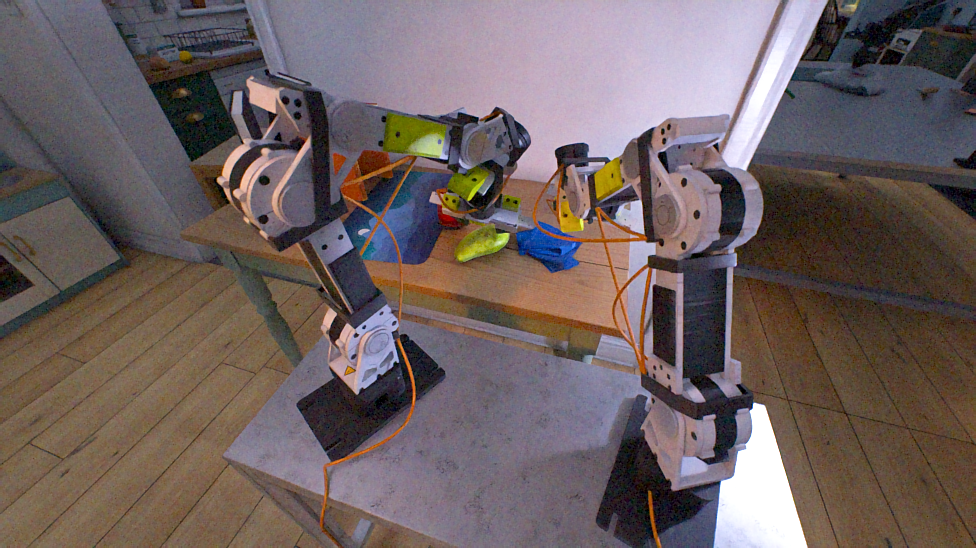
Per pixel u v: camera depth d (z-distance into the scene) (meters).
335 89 1.177
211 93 2.104
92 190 2.014
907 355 1.559
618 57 0.890
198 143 2.098
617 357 1.528
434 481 0.495
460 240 0.897
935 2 1.728
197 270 2.058
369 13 1.002
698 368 0.393
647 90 0.914
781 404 1.393
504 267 0.815
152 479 1.211
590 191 0.529
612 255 0.844
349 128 0.334
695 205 0.332
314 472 0.506
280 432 0.550
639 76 0.901
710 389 0.389
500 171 0.535
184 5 2.548
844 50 4.720
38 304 1.771
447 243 0.888
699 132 0.353
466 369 0.633
